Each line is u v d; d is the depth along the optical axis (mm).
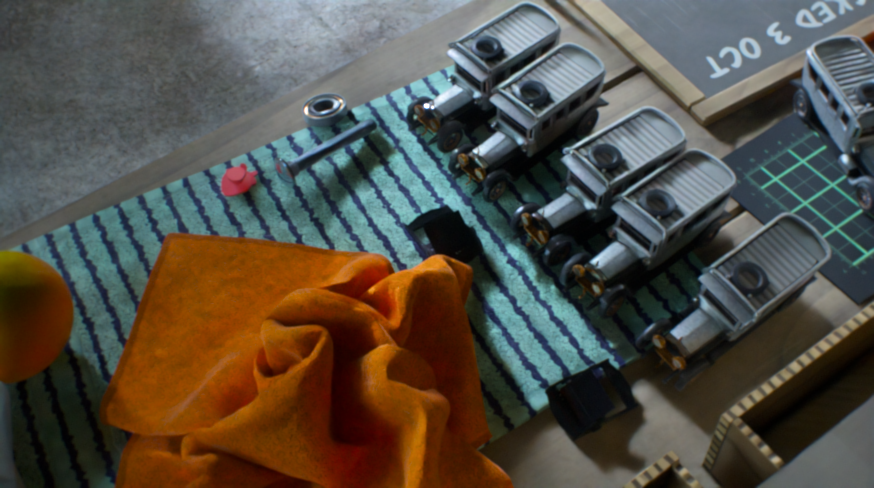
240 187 695
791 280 590
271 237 675
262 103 1867
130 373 610
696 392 605
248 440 543
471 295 645
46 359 589
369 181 701
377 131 727
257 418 543
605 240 666
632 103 743
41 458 586
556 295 643
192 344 619
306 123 740
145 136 1827
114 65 1935
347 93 757
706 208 629
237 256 662
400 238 671
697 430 591
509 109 669
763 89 737
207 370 609
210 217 686
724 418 530
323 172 707
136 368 613
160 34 1982
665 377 612
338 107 732
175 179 712
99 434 594
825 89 711
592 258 648
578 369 611
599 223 667
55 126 1847
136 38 1977
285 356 577
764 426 581
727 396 603
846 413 575
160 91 1892
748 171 699
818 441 421
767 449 519
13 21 2015
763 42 766
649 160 637
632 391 607
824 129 711
